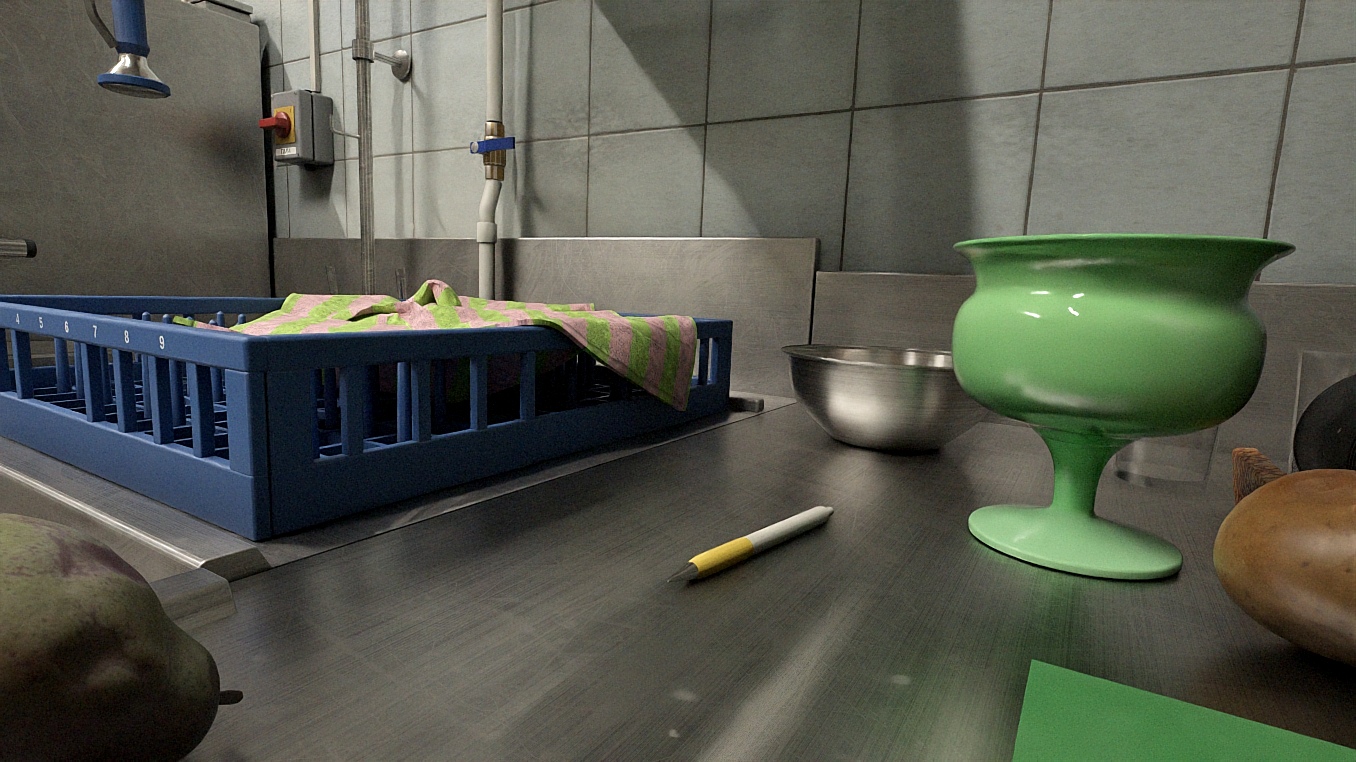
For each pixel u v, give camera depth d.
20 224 1.111
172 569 0.290
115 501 0.347
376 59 1.161
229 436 0.334
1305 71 0.606
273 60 1.410
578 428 0.534
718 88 0.901
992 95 0.736
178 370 0.493
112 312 0.670
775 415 0.739
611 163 1.001
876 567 0.335
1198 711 0.209
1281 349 0.617
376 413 0.572
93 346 0.418
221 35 1.325
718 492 0.448
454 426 0.537
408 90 1.209
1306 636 0.249
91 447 0.424
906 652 0.256
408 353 0.394
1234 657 0.262
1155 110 0.664
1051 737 0.193
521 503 0.408
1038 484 0.502
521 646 0.248
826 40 0.821
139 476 0.392
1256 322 0.307
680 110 0.933
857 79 0.807
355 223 1.325
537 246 1.059
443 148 1.178
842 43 0.812
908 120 0.783
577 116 1.024
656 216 0.970
